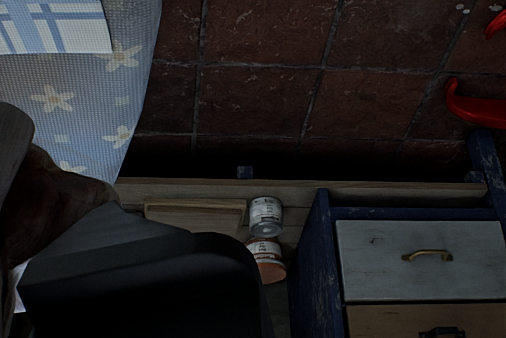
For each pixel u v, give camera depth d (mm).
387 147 2003
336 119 1875
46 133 369
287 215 1894
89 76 332
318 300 1746
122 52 319
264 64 1675
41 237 162
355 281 1628
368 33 1597
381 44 1631
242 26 1559
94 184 173
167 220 1805
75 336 83
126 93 346
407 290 1631
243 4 1502
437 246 1704
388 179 2154
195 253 83
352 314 1583
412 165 2091
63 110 353
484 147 1906
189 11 1511
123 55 321
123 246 88
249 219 1903
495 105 1815
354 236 1692
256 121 1865
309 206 1858
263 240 1973
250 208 1815
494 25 1558
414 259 1677
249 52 1633
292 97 1785
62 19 298
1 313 152
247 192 1780
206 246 84
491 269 1686
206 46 1609
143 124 1850
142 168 2031
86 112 356
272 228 1794
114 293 85
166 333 80
